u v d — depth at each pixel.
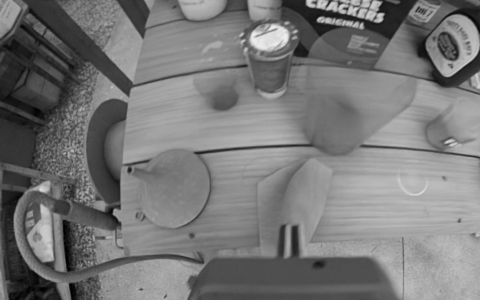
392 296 0.119
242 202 0.331
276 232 0.338
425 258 1.298
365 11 0.203
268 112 0.325
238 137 0.323
